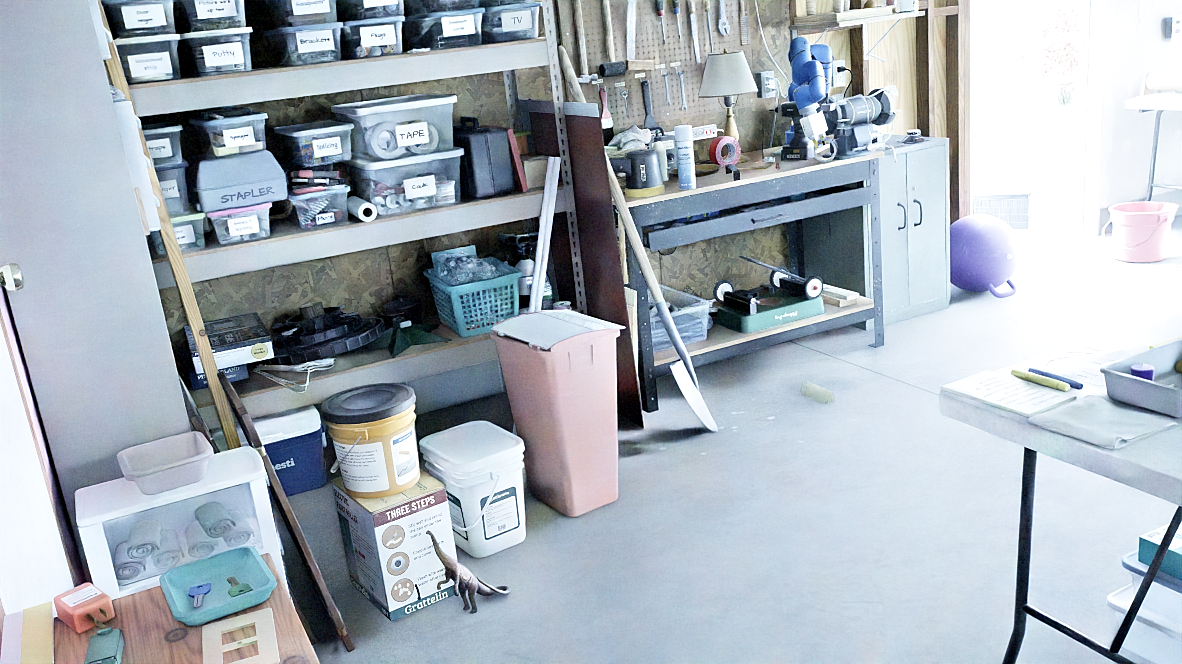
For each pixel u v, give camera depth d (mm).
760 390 4262
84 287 2418
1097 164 5923
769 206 4383
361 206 3635
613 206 4028
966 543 2956
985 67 16560
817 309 4479
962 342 4558
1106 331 4499
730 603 2788
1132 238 5397
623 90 4499
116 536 2467
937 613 2649
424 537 2890
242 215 3831
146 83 3270
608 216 3798
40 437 2399
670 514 3309
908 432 3715
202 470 2381
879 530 3076
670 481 3538
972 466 3410
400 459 2861
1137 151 6030
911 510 3171
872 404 3996
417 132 3714
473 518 3123
